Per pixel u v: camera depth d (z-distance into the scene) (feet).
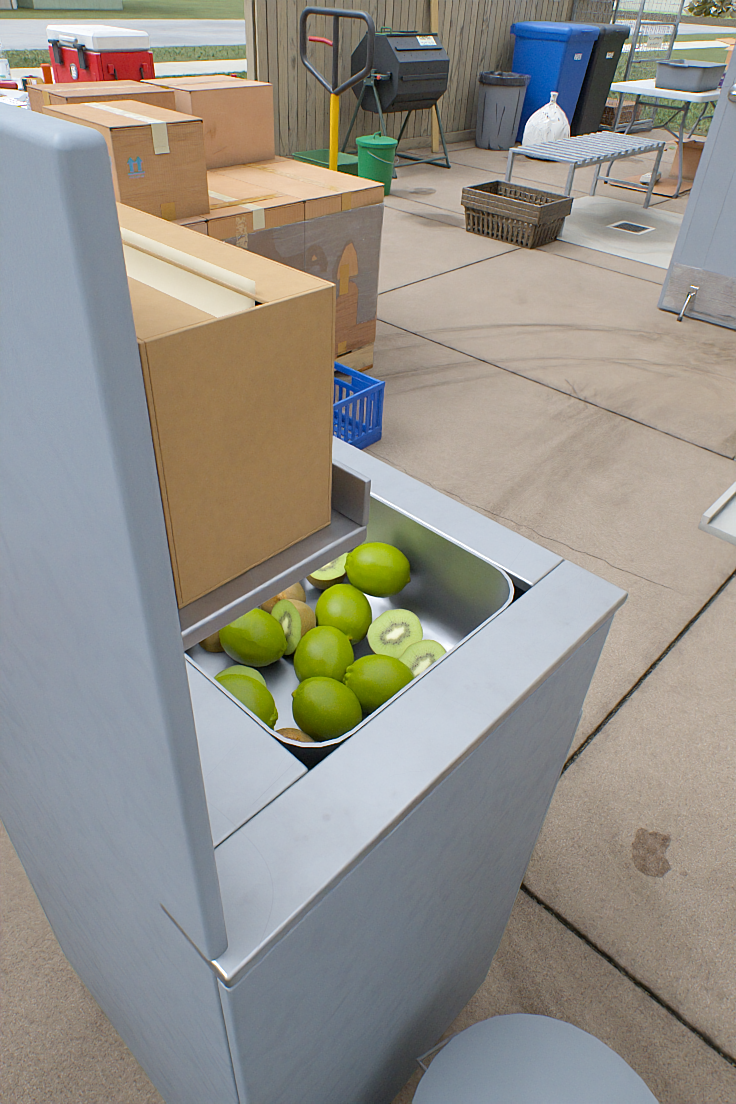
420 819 1.769
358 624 2.513
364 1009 2.240
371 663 2.279
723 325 12.234
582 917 4.429
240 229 7.726
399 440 8.844
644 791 5.143
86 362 0.651
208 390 0.815
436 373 10.379
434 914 2.345
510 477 8.303
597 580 2.317
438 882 2.190
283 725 2.327
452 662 2.012
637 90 18.687
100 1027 3.858
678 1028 3.980
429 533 2.504
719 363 11.120
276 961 1.494
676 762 5.348
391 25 20.706
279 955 1.491
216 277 0.880
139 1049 3.221
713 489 8.301
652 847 4.811
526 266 14.449
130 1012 2.808
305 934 1.547
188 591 0.943
